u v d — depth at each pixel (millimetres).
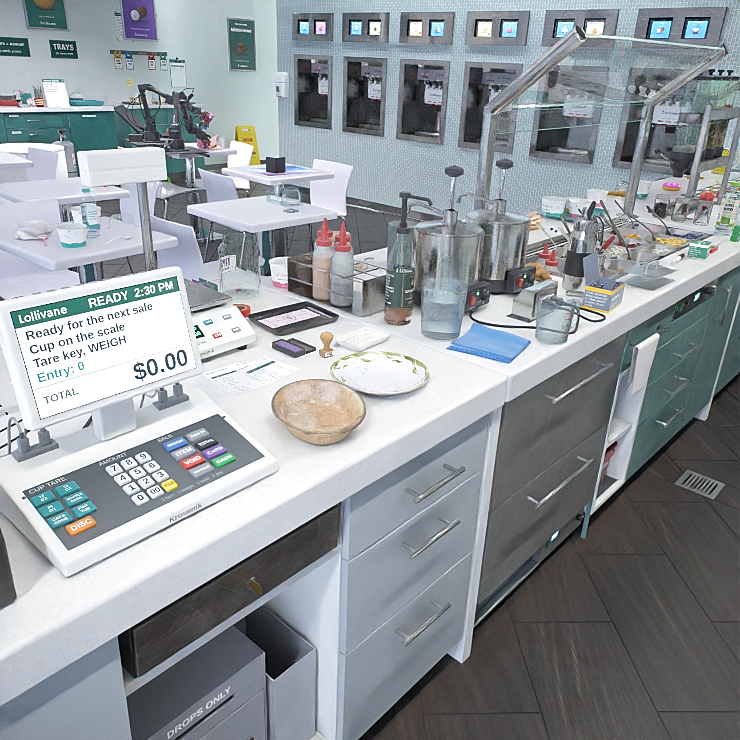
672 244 2738
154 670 1021
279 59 7836
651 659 1936
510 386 1553
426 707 1760
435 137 6772
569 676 1869
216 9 8854
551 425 1858
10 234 2928
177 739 1220
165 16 8384
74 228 2842
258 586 1093
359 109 7502
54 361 949
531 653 1935
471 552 1717
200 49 8852
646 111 3039
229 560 1019
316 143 7814
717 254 2636
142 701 1217
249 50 9382
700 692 1842
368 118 7561
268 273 3774
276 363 1542
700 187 4148
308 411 1323
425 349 1654
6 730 842
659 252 2636
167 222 3195
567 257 2109
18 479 973
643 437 2572
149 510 978
